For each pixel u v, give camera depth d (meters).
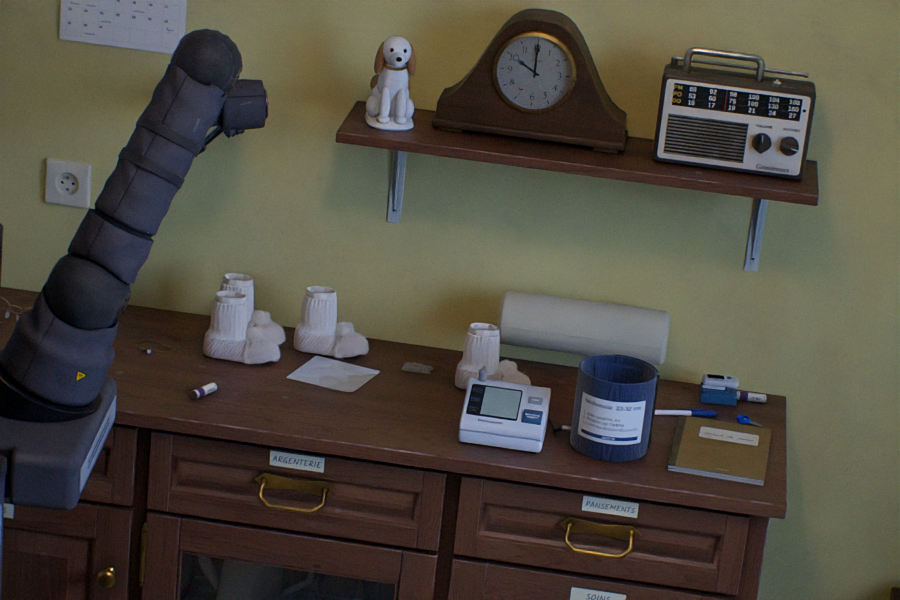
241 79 3.665
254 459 3.675
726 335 3.977
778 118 3.697
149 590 3.774
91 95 3.976
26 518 3.759
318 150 3.959
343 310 4.048
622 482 3.590
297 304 4.055
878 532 4.061
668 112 3.716
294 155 3.967
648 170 3.707
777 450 3.765
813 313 3.946
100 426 3.346
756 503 3.573
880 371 3.965
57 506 3.202
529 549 3.667
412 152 3.731
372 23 3.875
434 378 3.904
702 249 3.933
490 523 3.667
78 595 3.799
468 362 3.855
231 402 3.725
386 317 4.043
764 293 3.945
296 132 3.953
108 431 3.431
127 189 3.250
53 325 3.268
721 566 3.636
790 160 3.717
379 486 3.665
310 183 3.980
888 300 3.922
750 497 3.584
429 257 3.997
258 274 4.046
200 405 3.701
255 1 3.887
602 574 3.666
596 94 3.748
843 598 4.110
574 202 3.933
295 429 3.651
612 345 3.876
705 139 3.722
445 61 3.881
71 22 3.933
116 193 3.253
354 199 3.979
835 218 3.887
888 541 4.064
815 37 3.792
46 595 3.801
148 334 3.960
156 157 3.254
